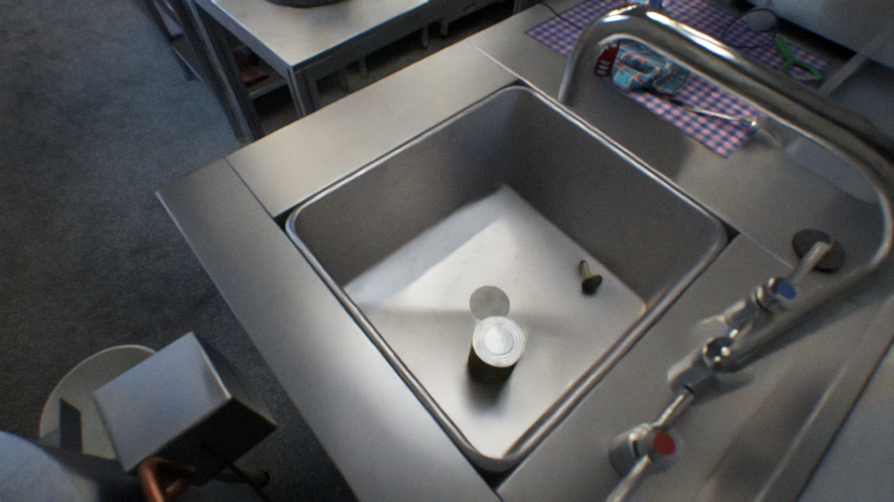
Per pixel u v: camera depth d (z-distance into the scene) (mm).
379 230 738
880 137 228
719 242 568
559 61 764
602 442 432
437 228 855
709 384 408
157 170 1771
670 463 352
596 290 793
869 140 230
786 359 484
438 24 2393
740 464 386
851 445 326
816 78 755
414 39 2310
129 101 1986
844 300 282
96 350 1369
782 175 635
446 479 410
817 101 240
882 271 256
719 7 881
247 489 1179
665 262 695
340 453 419
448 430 435
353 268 764
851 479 297
